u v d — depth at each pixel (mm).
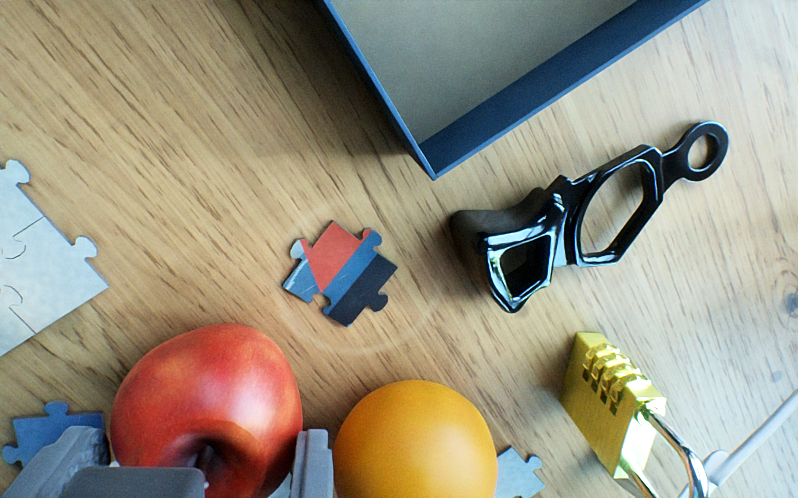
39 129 214
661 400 238
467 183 249
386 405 238
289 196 238
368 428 233
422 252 257
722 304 294
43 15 202
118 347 249
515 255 265
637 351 295
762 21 246
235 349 216
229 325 232
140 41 210
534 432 302
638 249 274
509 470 305
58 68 208
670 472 329
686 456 212
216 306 250
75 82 211
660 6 212
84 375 251
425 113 234
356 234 249
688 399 312
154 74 214
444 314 269
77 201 225
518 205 250
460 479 224
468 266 247
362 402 250
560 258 254
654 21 203
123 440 204
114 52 210
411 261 257
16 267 228
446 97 233
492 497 238
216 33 213
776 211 280
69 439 201
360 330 265
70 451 196
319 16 217
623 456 245
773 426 272
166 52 212
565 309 279
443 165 203
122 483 141
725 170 267
